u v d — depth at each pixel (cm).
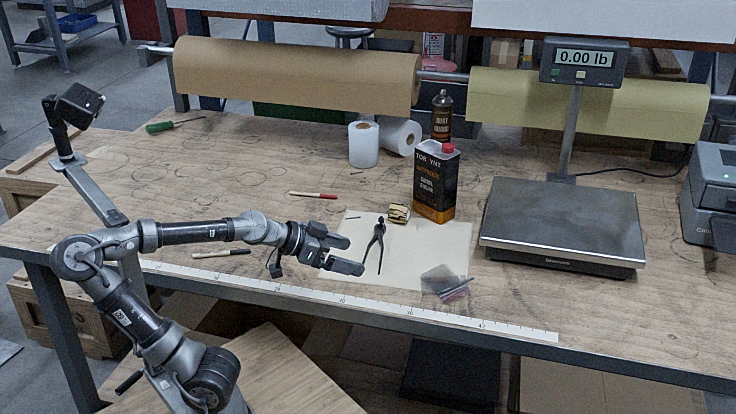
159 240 108.1
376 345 220.4
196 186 180.6
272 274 126.0
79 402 194.2
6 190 266.4
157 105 464.1
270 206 170.9
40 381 236.9
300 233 121.1
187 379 106.0
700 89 161.1
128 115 448.8
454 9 191.6
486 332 128.5
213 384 105.9
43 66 539.1
